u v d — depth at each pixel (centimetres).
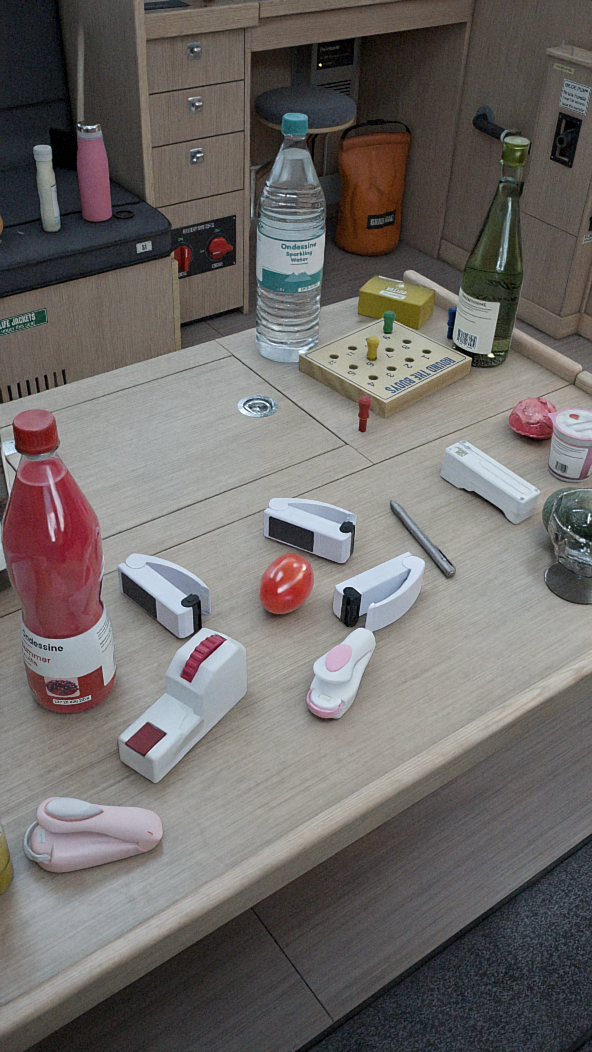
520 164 120.6
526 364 137.6
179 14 234.1
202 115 255.1
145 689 89.2
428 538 105.9
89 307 240.5
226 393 128.7
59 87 261.7
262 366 134.4
